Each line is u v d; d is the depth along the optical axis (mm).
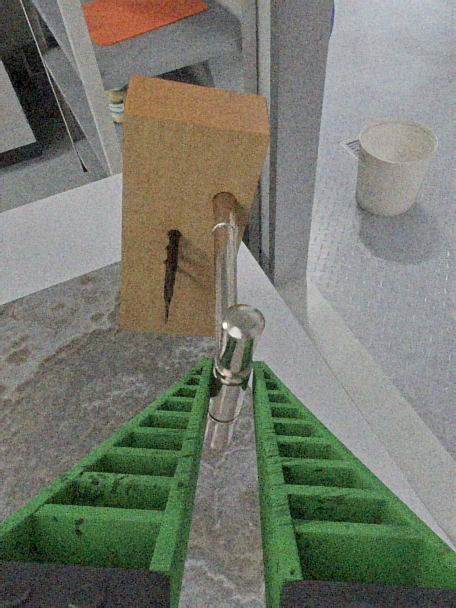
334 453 109
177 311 298
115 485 89
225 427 185
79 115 1472
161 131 201
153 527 77
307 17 1014
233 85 1326
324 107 2309
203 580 474
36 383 616
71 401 598
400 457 1302
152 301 290
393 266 1700
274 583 73
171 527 76
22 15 2336
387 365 1469
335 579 79
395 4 2918
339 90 2389
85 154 1956
